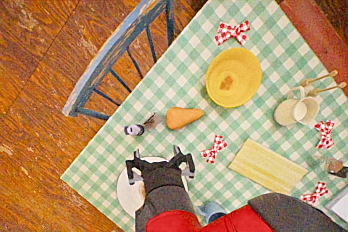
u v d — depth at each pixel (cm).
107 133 62.6
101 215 156.0
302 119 51.5
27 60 124.5
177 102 58.7
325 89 50.5
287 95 56.5
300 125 58.8
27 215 159.7
